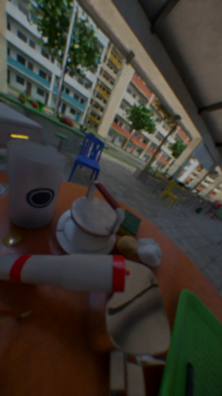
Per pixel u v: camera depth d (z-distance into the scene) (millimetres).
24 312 116
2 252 147
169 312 194
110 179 2938
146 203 2840
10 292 122
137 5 1792
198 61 2367
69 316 131
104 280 101
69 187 363
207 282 320
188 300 218
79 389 95
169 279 258
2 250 149
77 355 110
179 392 118
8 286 125
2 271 109
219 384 139
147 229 396
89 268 106
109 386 98
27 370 90
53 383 91
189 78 2792
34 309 121
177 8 1754
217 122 3842
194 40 2062
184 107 3330
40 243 182
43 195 160
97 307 120
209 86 2790
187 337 169
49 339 110
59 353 106
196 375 136
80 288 102
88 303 146
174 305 210
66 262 111
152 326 109
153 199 3491
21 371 89
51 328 116
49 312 125
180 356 145
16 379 85
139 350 91
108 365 114
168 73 2613
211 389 131
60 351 107
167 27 2024
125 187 3028
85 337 123
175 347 138
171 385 109
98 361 113
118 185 2869
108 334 91
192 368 135
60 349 108
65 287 103
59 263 111
